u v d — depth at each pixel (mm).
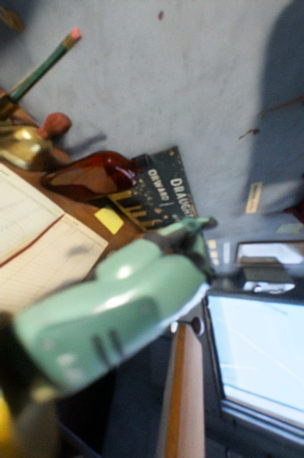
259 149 245
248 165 273
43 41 173
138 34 158
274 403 837
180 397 431
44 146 201
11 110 190
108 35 162
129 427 1000
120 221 442
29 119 246
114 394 1149
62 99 223
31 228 212
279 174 280
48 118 165
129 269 56
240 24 144
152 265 59
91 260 300
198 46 160
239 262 713
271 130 219
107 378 1221
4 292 171
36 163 223
